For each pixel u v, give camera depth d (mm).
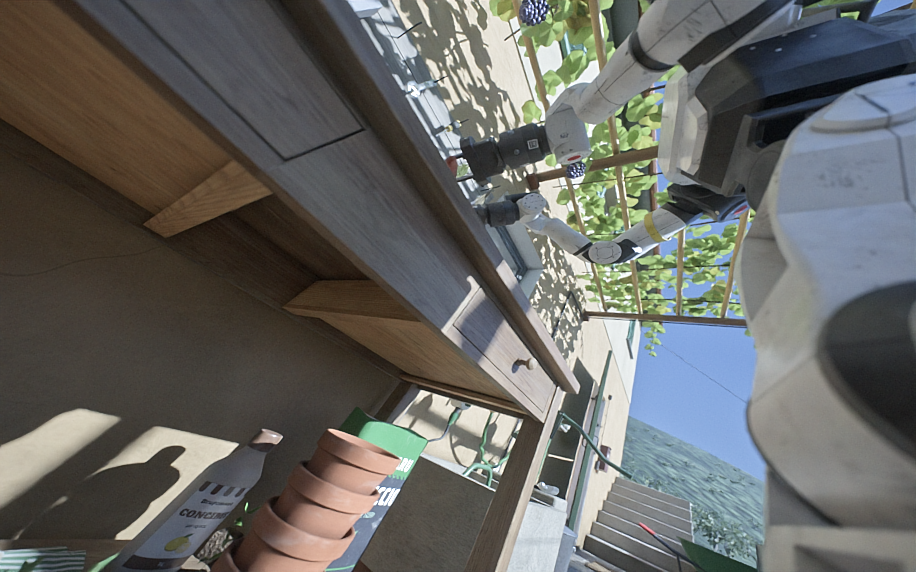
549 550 954
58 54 232
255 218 588
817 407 128
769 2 273
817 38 371
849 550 108
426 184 342
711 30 294
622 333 5290
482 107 1456
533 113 1752
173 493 591
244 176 254
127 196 461
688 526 3895
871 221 182
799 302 169
